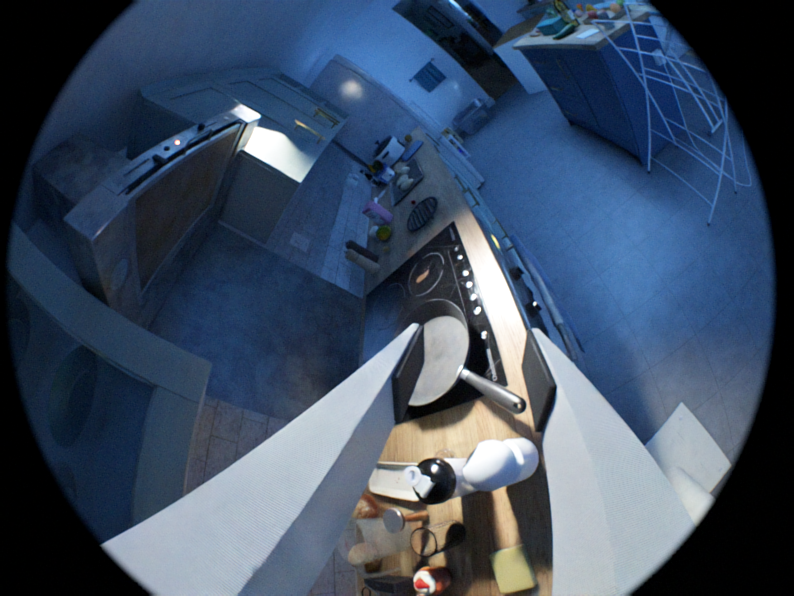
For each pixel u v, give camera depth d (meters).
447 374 0.574
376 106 1.716
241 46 0.837
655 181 0.855
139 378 0.217
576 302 1.157
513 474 0.265
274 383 0.663
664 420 0.520
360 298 1.139
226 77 0.795
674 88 0.445
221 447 0.454
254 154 0.648
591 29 0.507
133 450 0.271
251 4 0.551
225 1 0.399
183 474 0.192
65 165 0.197
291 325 0.817
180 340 0.521
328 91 1.588
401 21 1.988
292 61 1.705
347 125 1.829
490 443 0.299
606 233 1.114
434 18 3.678
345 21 1.807
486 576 0.232
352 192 1.676
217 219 0.773
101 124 0.324
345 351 0.917
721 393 0.302
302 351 0.793
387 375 0.056
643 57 0.421
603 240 1.121
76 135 0.219
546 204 1.578
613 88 0.666
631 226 0.976
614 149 1.157
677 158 0.697
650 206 0.878
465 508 0.365
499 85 2.969
